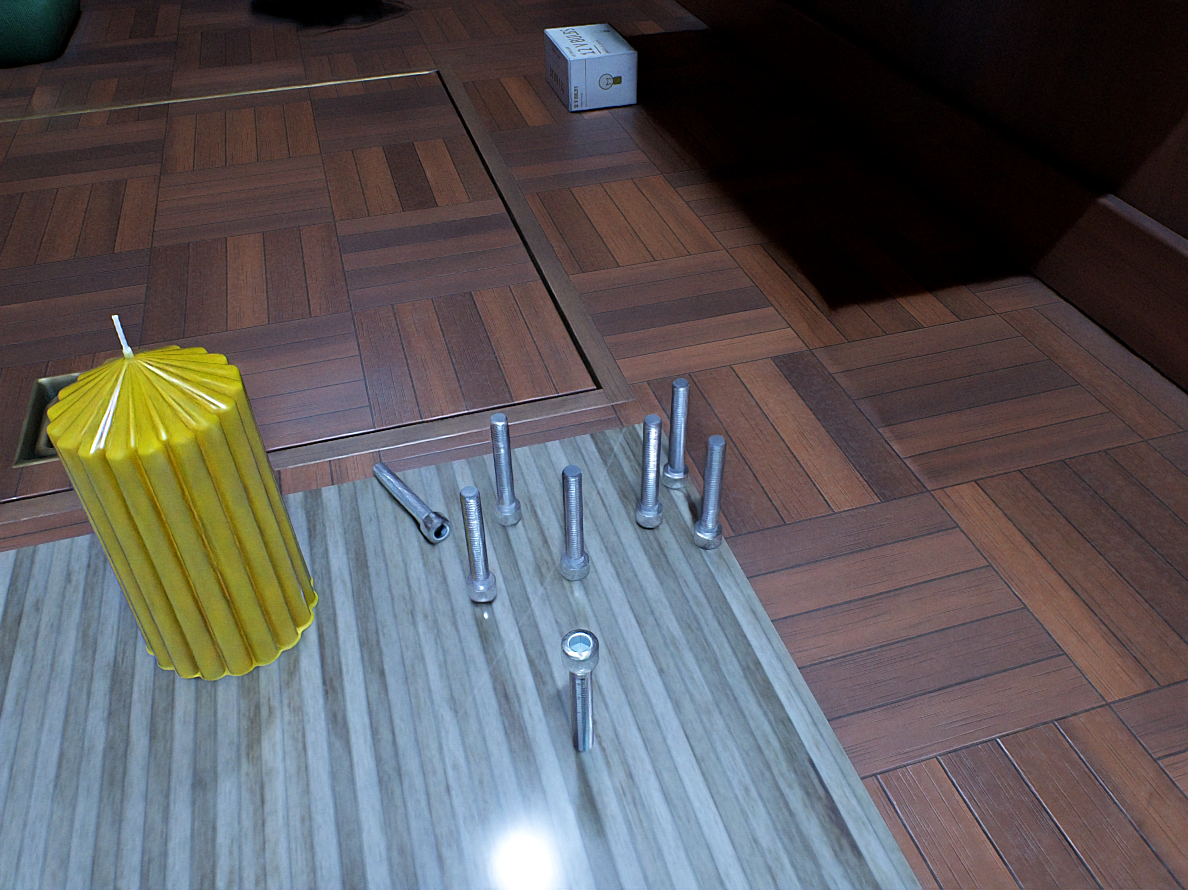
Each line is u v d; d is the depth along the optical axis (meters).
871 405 0.483
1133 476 0.439
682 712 0.345
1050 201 0.551
